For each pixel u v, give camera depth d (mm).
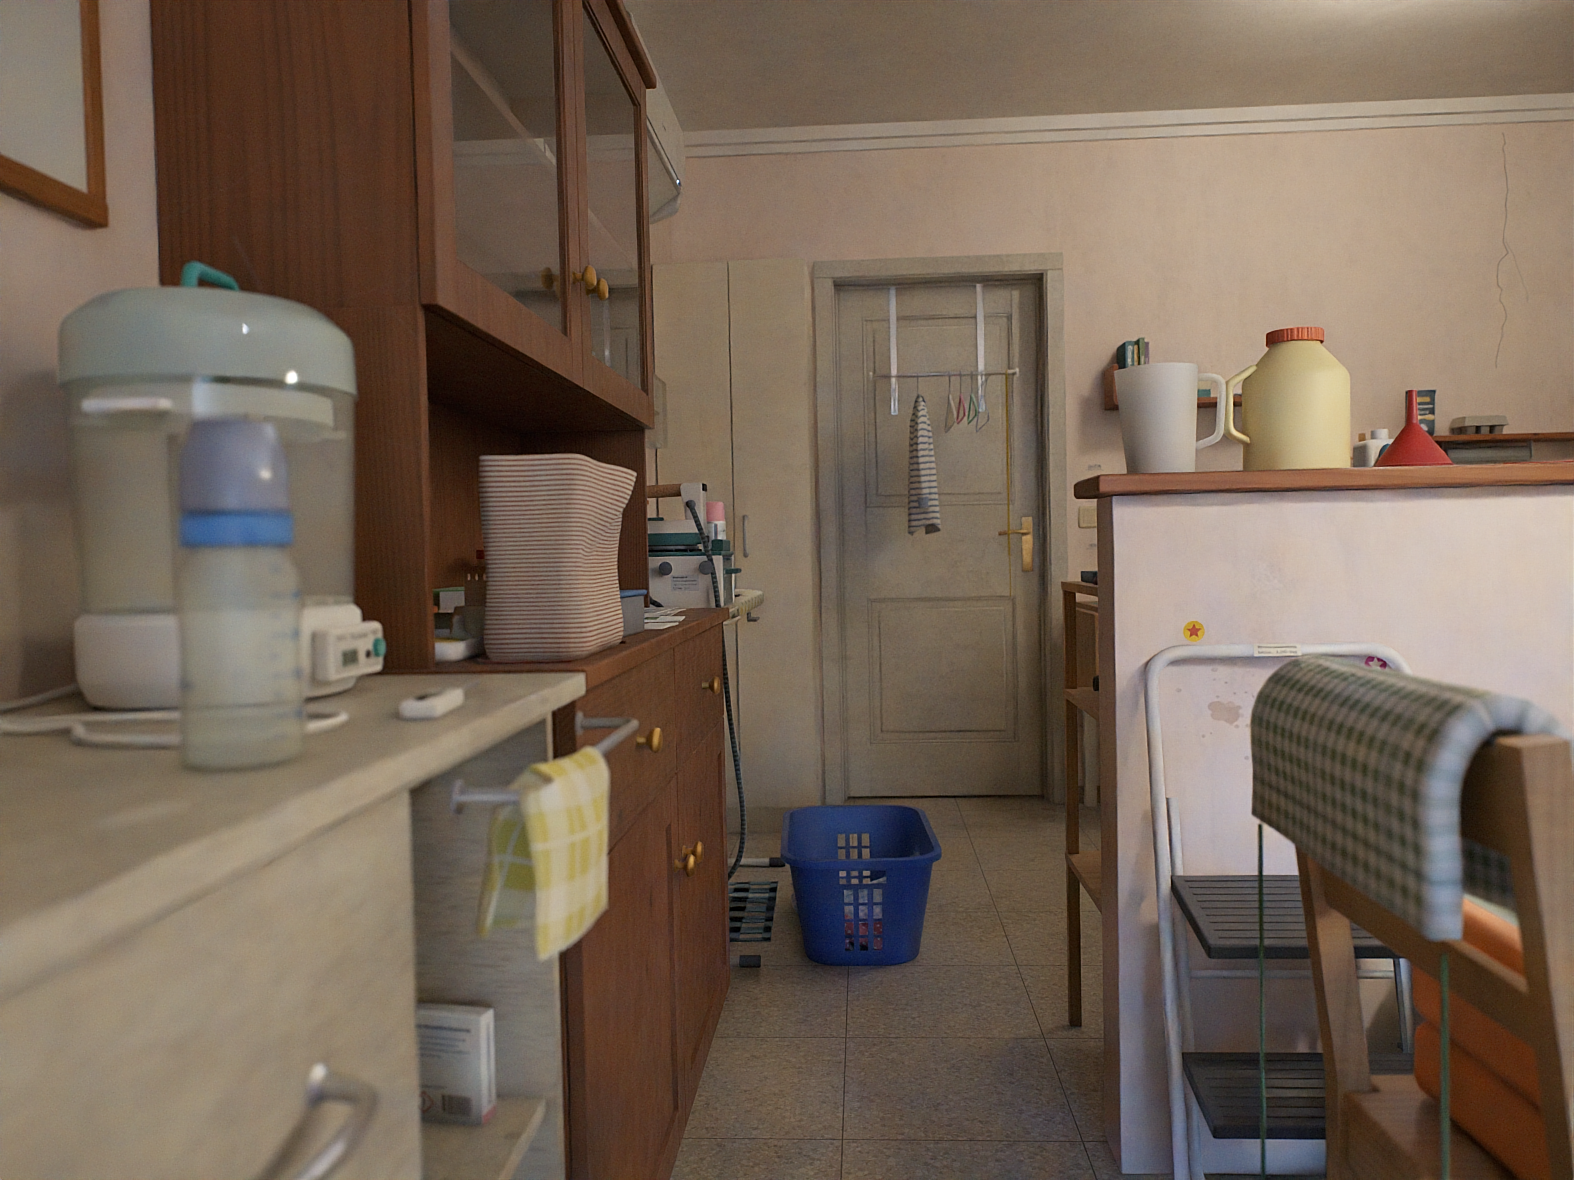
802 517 3907
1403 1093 1085
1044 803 4369
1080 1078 2109
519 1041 1087
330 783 576
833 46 3609
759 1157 1858
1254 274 4249
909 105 4102
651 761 1546
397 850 681
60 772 622
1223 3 3378
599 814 826
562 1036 1160
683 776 1813
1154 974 1770
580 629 1226
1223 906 1595
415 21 1135
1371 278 4225
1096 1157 1835
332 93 1141
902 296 4437
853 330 4452
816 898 2677
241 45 1145
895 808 3191
